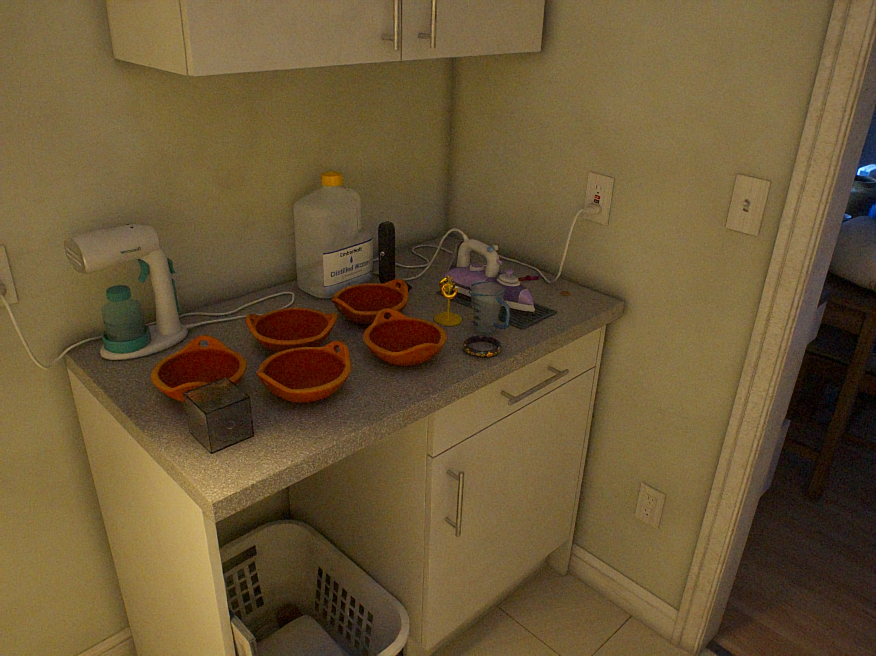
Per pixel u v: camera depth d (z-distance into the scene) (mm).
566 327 1546
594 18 1537
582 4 1547
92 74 1267
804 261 1358
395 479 1543
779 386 1491
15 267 1288
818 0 1217
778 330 1438
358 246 1643
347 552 1818
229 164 1520
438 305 1625
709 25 1365
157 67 1165
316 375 1308
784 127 1321
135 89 1329
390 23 1311
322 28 1216
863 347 2175
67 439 1474
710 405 1613
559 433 1763
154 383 1197
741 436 1566
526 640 1893
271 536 1891
